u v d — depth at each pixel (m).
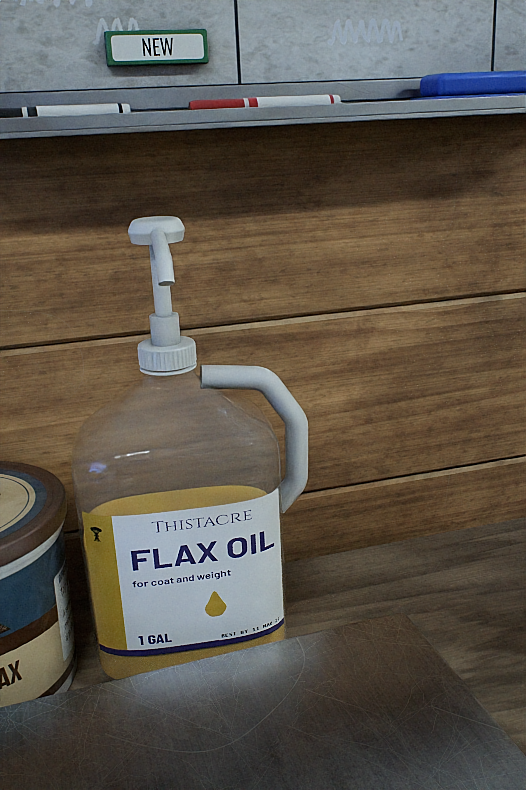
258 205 0.711
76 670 0.671
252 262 0.726
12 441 0.715
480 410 0.843
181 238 0.585
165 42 0.629
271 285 0.737
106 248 0.687
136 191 0.679
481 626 0.704
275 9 0.653
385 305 0.778
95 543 0.606
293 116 0.621
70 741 0.492
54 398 0.714
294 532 0.826
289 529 0.823
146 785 0.457
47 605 0.605
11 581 0.569
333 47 0.675
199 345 0.736
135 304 0.708
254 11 0.649
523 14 0.711
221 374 0.624
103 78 0.633
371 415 0.808
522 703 0.612
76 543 0.763
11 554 0.559
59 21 0.612
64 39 0.617
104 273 0.693
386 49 0.687
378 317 0.777
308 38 0.667
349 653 0.560
